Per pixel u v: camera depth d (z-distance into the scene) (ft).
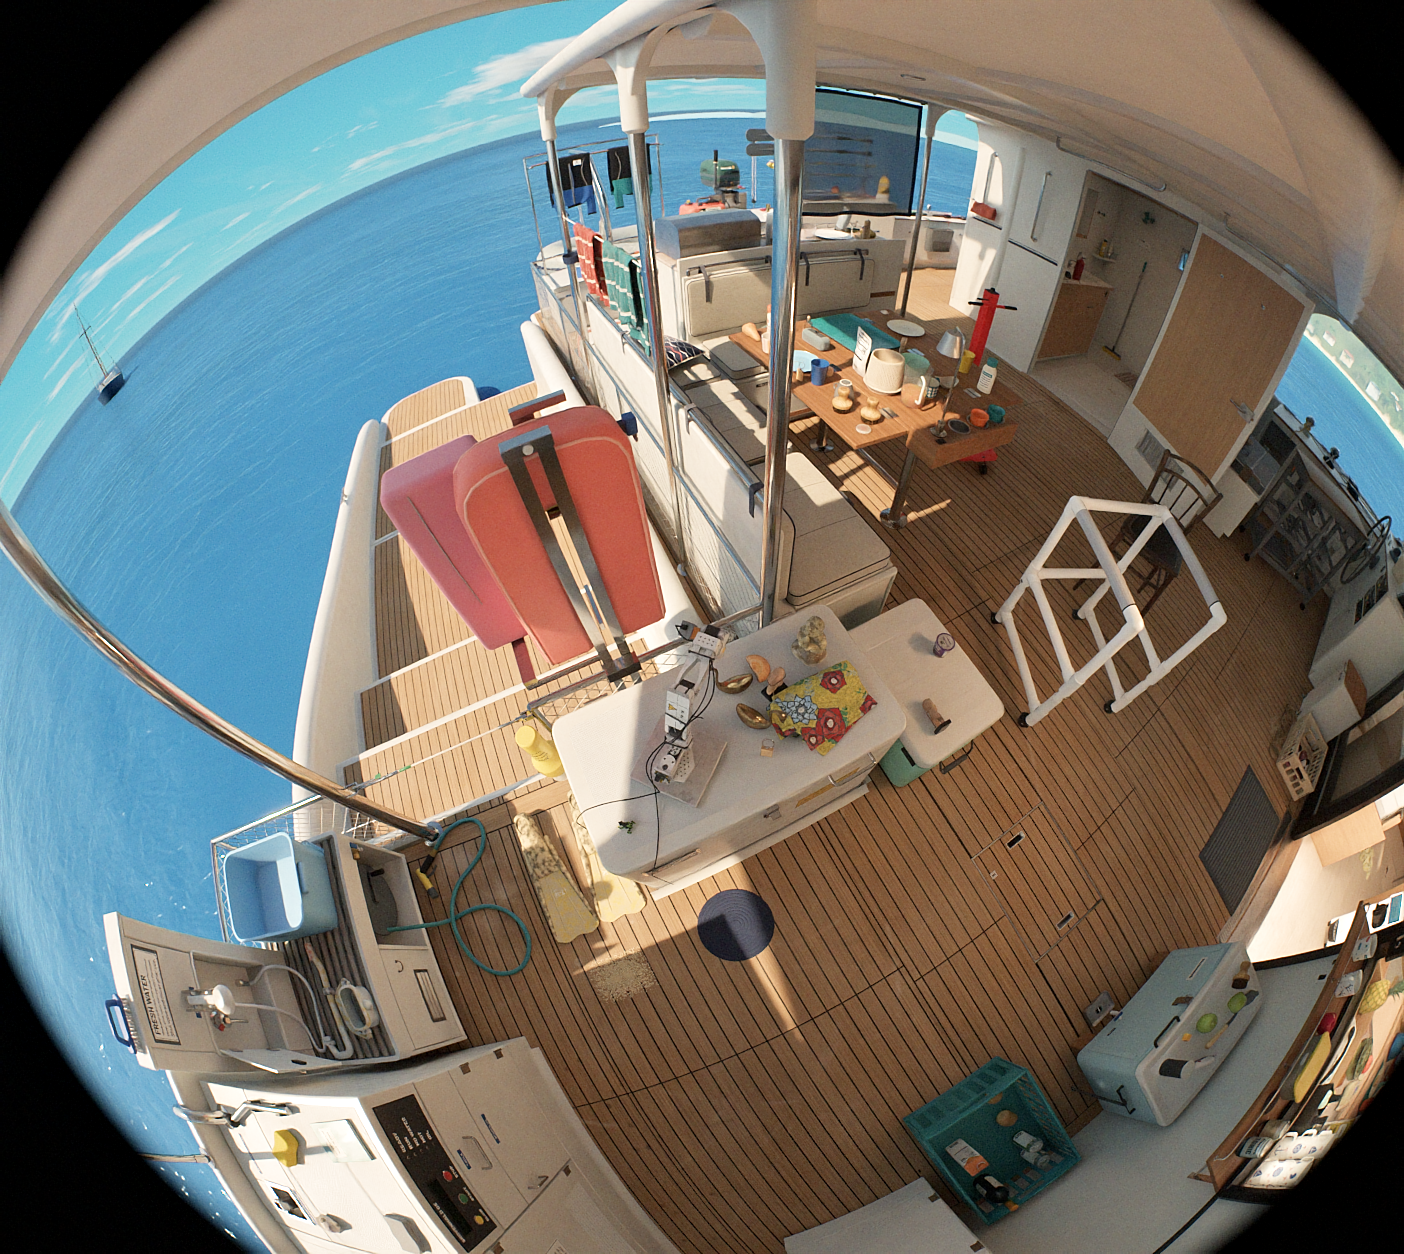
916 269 16.026
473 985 4.300
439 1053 3.696
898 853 5.266
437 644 9.771
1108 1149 2.004
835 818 5.544
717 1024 4.220
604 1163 3.069
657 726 4.046
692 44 2.280
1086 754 5.754
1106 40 0.528
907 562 7.640
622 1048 4.020
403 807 6.259
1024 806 5.451
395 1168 1.138
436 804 6.329
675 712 3.429
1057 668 6.524
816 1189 2.862
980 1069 3.586
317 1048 2.423
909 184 7.733
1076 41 0.683
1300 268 2.823
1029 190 7.940
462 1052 3.493
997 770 5.751
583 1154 3.008
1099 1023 3.634
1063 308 10.276
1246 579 7.459
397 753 6.741
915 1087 3.609
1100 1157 1.958
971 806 5.518
